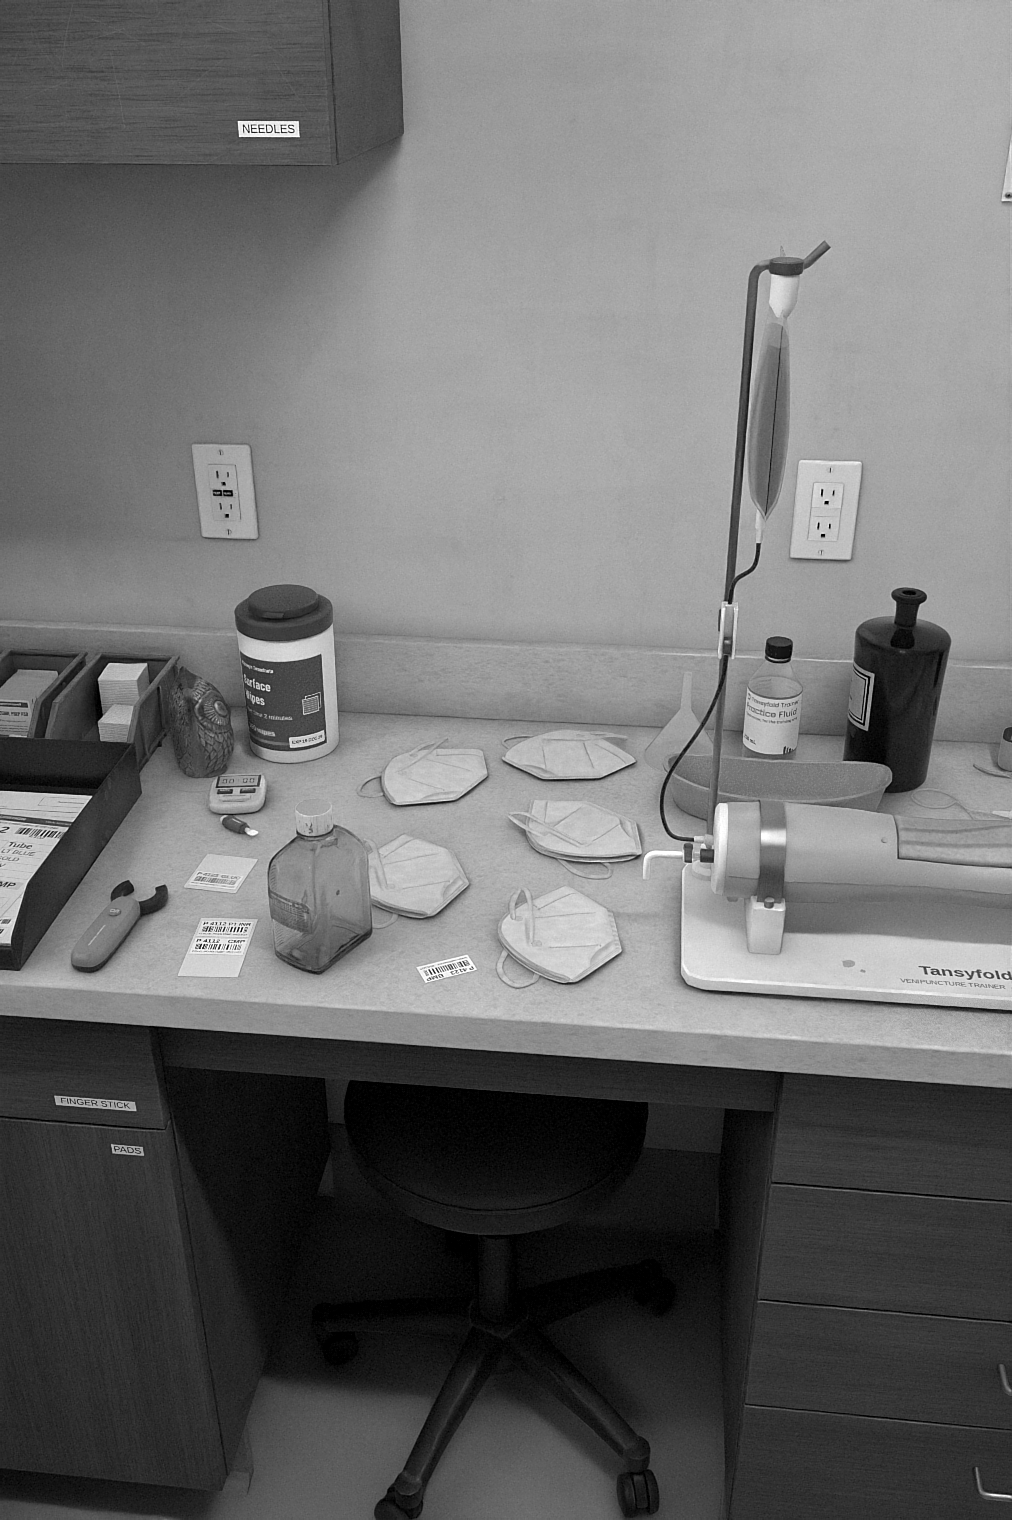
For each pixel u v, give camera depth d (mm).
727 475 1593
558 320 1533
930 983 1247
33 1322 1558
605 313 1524
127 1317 1535
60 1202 1461
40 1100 1394
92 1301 1529
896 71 1382
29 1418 1642
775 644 1577
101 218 1537
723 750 1678
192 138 1175
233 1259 1656
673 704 1714
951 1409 1454
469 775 1608
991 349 1495
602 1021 1235
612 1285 1925
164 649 1759
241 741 1704
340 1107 2121
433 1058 1337
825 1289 1393
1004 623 1638
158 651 1761
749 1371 1463
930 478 1568
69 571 1746
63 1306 1539
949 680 1658
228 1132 1609
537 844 1474
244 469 1650
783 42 1381
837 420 1549
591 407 1574
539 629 1710
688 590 1664
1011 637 1645
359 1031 1266
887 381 1523
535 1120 1620
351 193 1495
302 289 1549
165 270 1556
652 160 1446
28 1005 1297
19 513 1716
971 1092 1256
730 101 1411
